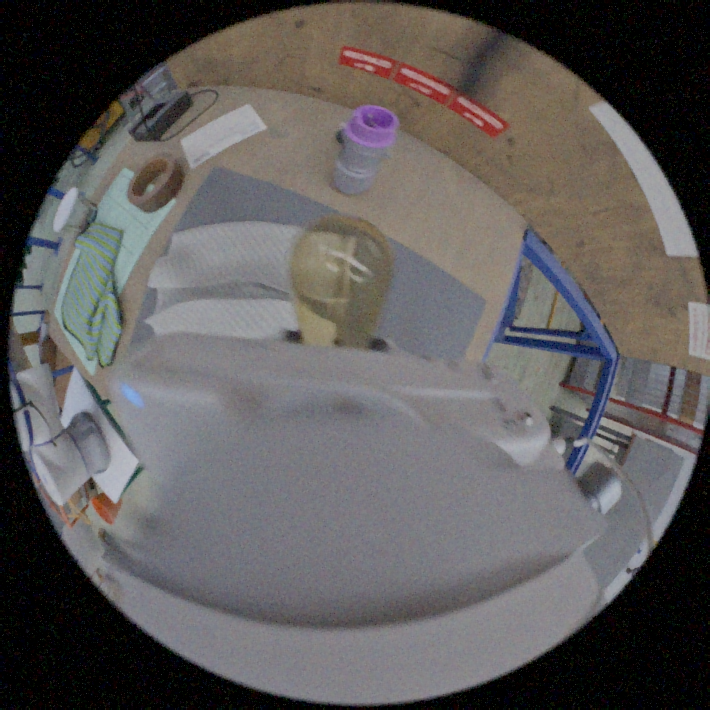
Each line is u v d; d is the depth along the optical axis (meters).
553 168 0.234
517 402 0.102
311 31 0.106
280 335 0.158
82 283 0.233
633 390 1.007
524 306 1.477
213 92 0.240
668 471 0.371
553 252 1.447
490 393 0.109
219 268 0.308
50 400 0.214
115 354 0.293
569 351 0.799
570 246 0.378
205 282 0.290
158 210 0.276
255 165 0.305
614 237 0.250
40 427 0.150
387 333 0.377
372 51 0.152
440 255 0.381
